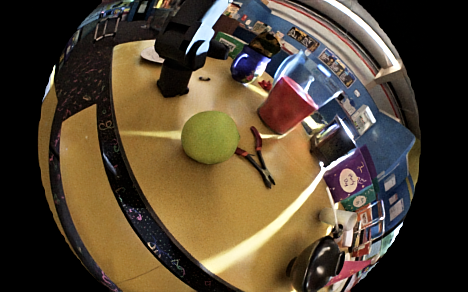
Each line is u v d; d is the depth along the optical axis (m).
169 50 0.132
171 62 0.177
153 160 0.145
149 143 0.153
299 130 0.403
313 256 0.090
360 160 0.217
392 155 0.838
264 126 0.302
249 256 0.122
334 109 1.544
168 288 0.154
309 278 0.062
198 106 0.237
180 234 0.110
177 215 0.122
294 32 3.111
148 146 0.151
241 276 0.098
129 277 0.110
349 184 0.246
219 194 0.162
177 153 0.167
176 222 0.117
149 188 0.124
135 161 0.131
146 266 0.183
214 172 0.178
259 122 0.302
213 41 0.414
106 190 0.257
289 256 0.137
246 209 0.165
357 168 0.225
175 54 0.137
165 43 0.123
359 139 2.589
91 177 0.237
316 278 0.056
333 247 0.089
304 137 0.394
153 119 0.176
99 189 0.241
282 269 0.118
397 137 0.781
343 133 0.263
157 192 0.126
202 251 0.107
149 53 0.271
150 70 0.236
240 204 0.166
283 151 0.283
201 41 0.135
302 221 0.193
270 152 0.258
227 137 0.137
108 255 0.123
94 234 0.136
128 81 0.188
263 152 0.248
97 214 0.190
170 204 0.126
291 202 0.209
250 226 0.152
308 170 0.296
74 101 0.527
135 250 0.202
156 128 0.171
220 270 0.097
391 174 1.144
